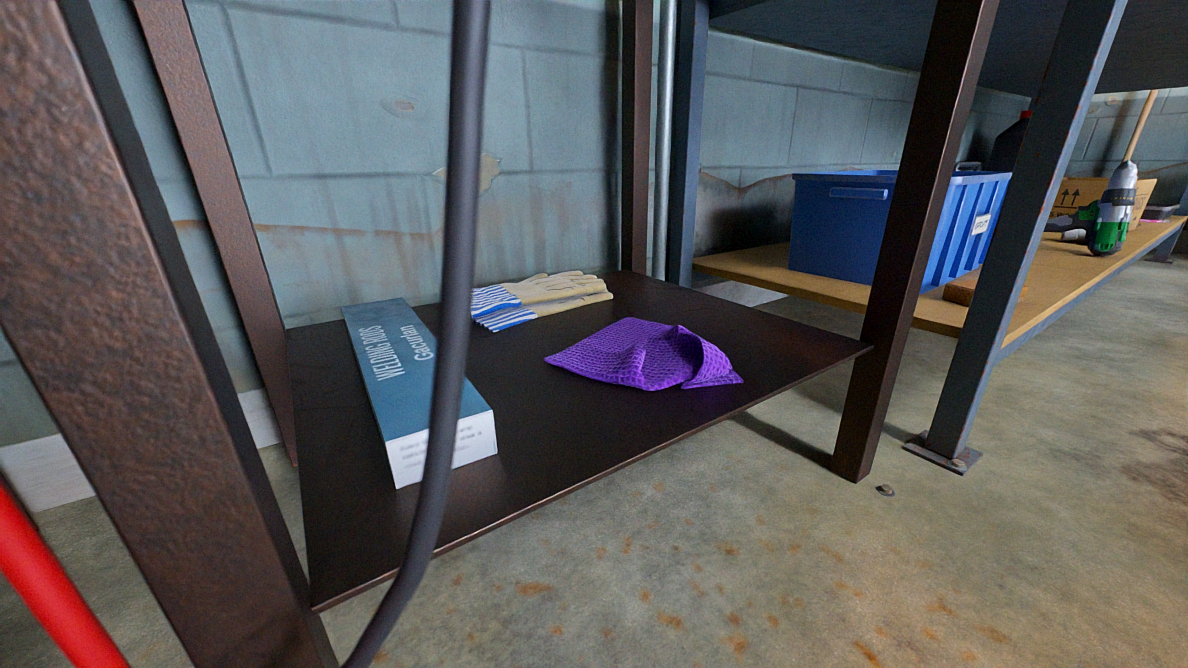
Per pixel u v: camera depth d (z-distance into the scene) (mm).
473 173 115
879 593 462
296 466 659
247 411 675
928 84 449
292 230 643
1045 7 801
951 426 645
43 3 116
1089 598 456
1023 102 2144
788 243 1278
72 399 141
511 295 676
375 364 413
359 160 664
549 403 423
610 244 980
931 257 770
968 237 825
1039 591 464
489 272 837
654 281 841
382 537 274
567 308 683
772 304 1374
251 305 568
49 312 133
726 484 618
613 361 481
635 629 428
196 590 179
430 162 720
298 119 609
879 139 1491
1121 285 1556
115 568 495
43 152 123
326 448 359
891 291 522
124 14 495
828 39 1011
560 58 790
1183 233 2065
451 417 135
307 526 283
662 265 985
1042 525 546
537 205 851
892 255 512
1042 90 495
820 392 858
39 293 131
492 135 763
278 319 590
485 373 483
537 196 845
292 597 203
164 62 463
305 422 395
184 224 571
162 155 545
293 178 625
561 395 438
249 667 201
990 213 861
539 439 369
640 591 466
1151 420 762
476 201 119
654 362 490
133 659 405
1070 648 410
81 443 146
